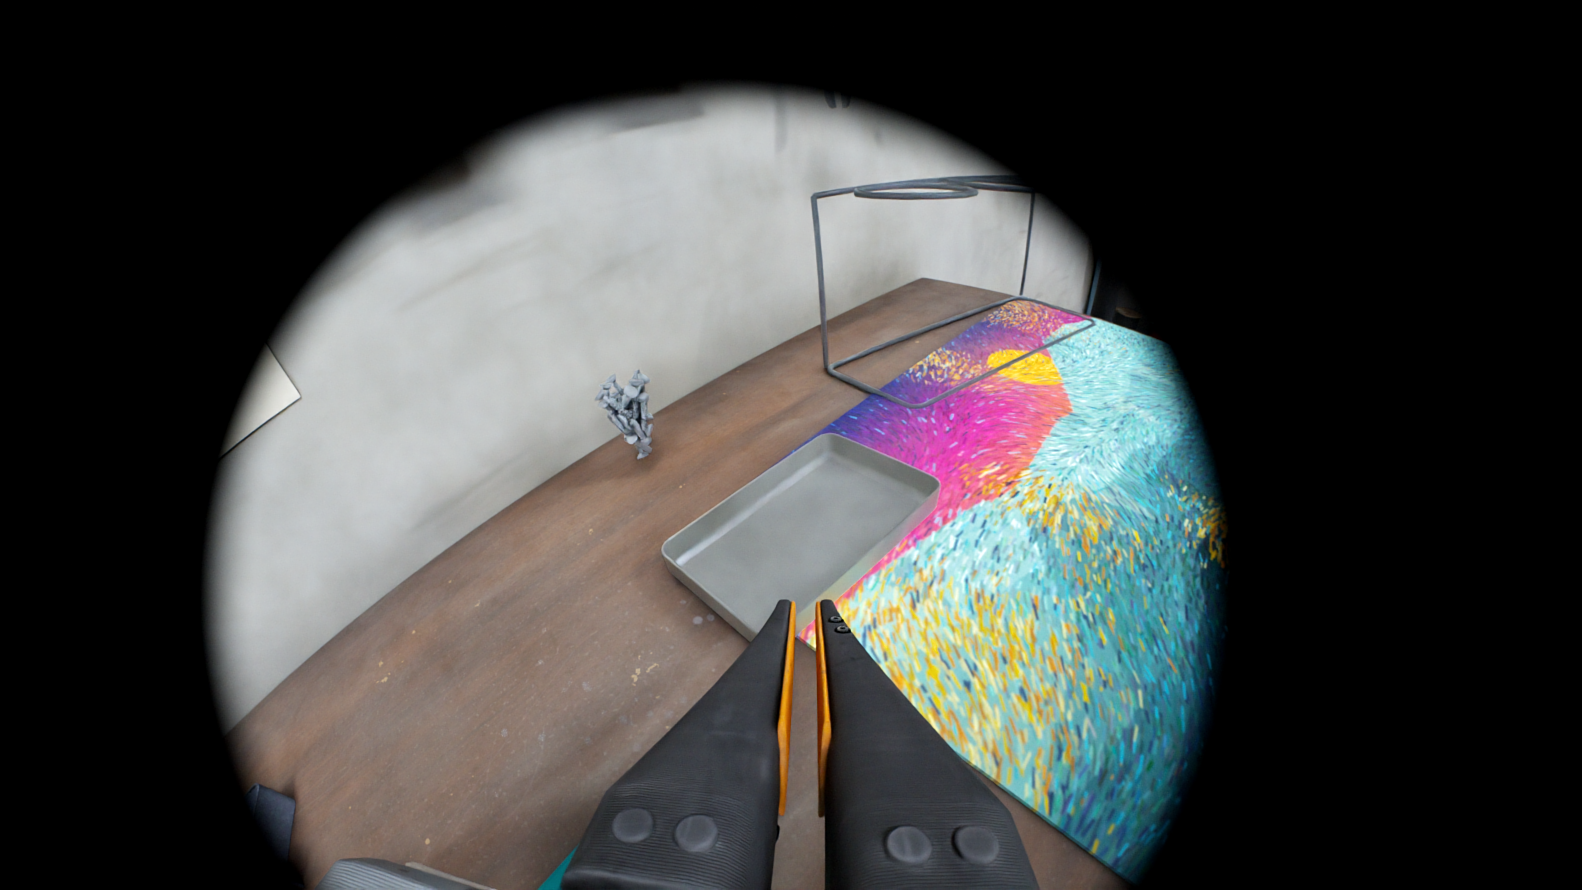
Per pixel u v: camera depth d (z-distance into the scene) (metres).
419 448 0.238
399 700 0.202
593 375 0.288
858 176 0.324
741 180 0.268
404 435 0.228
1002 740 0.136
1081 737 0.129
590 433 0.311
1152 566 0.161
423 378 0.219
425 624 0.234
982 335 0.323
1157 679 0.132
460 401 0.240
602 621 0.208
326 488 0.210
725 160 0.252
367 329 0.185
